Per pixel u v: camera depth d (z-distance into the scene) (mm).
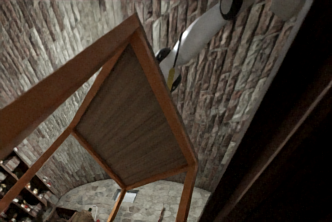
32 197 2635
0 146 123
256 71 978
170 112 372
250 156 403
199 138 1568
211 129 1426
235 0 389
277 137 321
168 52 676
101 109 462
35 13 1332
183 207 393
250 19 861
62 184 3261
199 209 1886
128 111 432
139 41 290
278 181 428
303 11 223
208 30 536
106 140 558
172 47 1163
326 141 317
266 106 310
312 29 222
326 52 232
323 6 205
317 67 247
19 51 1578
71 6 1234
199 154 1700
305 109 255
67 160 2803
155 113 406
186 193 415
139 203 2354
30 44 1521
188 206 396
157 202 2224
